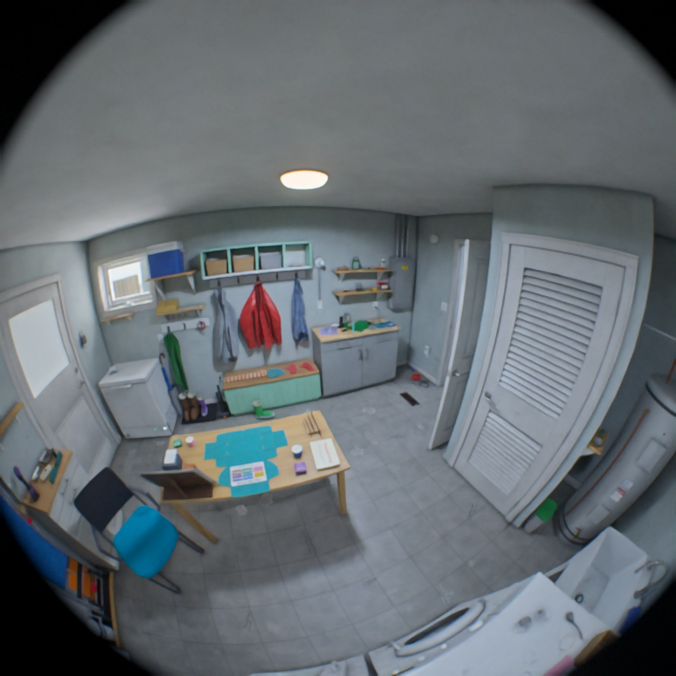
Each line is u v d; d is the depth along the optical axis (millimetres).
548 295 1043
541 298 1098
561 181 740
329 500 1635
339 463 1218
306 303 2885
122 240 1575
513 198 1096
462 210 2240
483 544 1110
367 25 171
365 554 1168
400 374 3663
